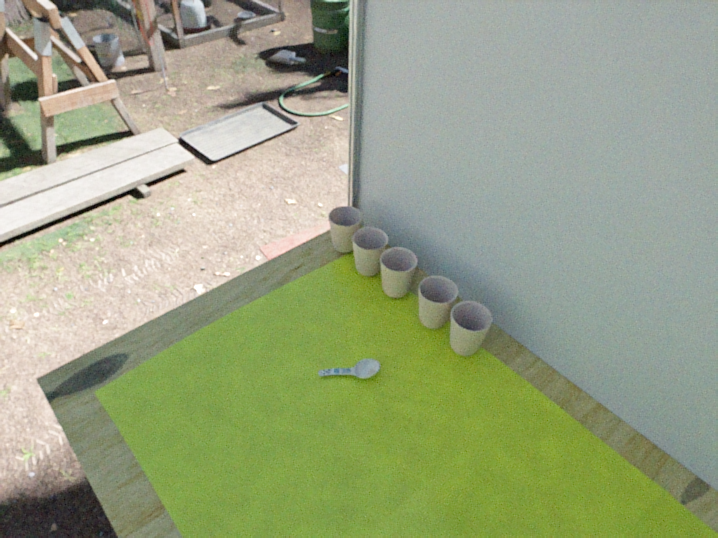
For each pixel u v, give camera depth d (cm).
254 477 91.7
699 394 86.9
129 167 271.9
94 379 105.0
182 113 328.7
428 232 121.7
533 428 99.9
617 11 71.3
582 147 83.6
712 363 82.8
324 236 137.8
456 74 96.2
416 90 105.4
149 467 92.4
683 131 71.5
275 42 412.0
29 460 168.0
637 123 75.6
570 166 86.7
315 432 98.1
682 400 89.8
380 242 125.6
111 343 111.4
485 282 114.4
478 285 116.5
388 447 96.4
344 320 117.6
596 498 90.8
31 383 188.1
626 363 95.3
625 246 85.4
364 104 119.3
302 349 111.6
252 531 85.4
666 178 75.9
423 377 107.4
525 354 112.4
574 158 85.5
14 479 163.6
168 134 295.9
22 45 288.1
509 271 107.5
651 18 68.5
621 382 98.0
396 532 85.3
